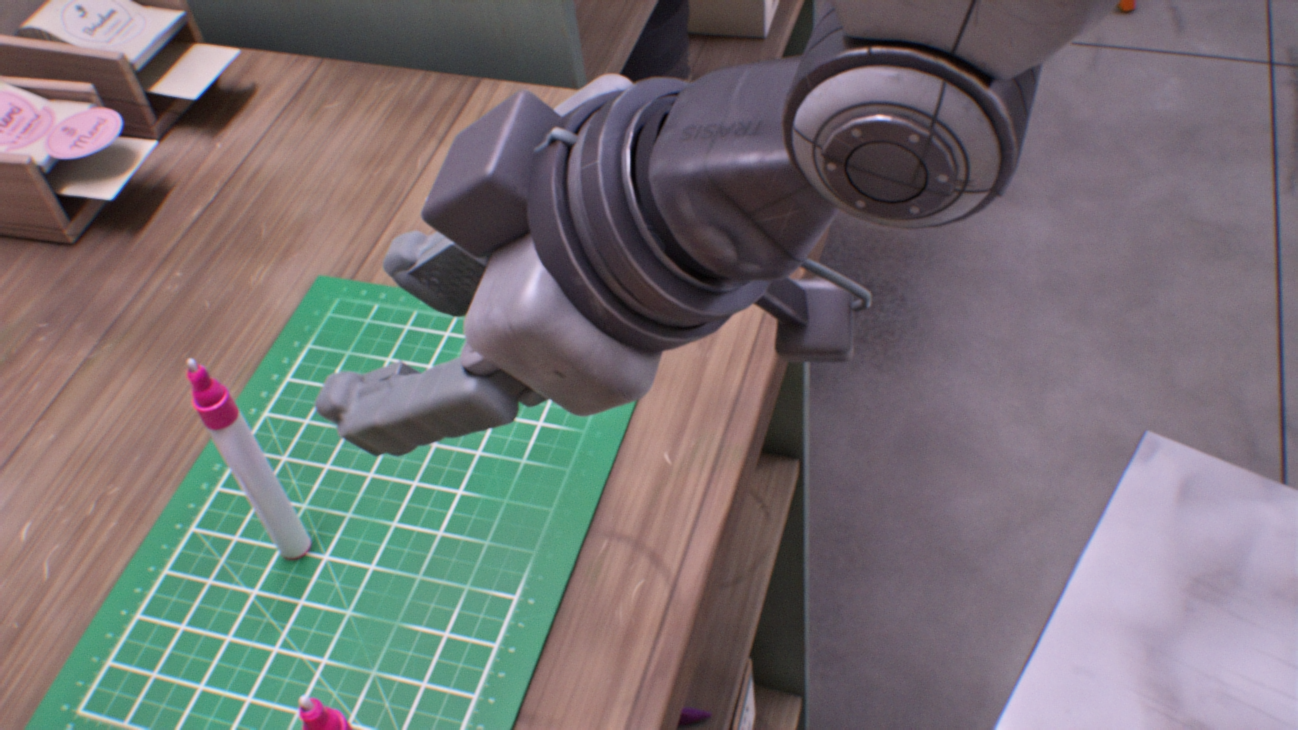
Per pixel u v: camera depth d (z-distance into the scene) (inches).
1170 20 92.01
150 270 29.89
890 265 77.60
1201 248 76.11
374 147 32.38
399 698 21.57
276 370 27.13
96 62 31.65
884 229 79.85
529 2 33.23
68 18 32.48
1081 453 66.72
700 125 11.15
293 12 36.13
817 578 62.96
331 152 32.39
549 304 11.89
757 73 11.32
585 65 38.10
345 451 25.41
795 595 47.65
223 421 20.59
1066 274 75.68
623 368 12.37
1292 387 68.40
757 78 11.27
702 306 11.87
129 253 30.38
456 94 33.65
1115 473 65.67
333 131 32.99
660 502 23.95
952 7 8.61
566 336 12.02
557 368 12.39
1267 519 23.48
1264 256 75.18
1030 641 59.67
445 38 35.08
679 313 11.87
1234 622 22.13
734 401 25.50
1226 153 81.68
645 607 22.43
